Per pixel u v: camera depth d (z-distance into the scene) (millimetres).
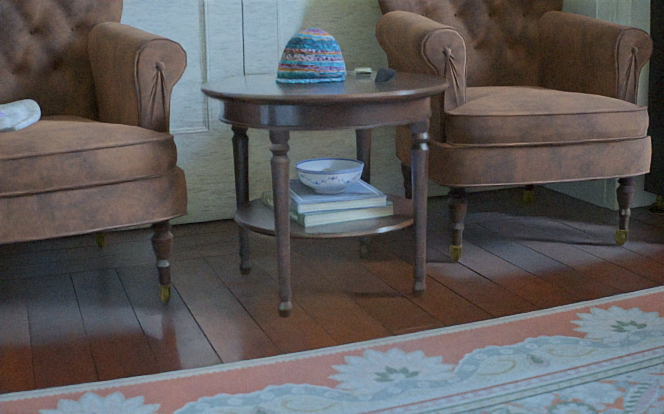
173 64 1862
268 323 1823
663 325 1722
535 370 1542
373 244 2385
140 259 2286
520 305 1889
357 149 2187
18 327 1802
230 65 2569
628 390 1440
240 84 1924
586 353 1605
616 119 2120
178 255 2317
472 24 2567
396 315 1853
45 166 1670
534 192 2960
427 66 2112
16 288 2057
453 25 2563
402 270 2155
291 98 1692
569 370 1534
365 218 1921
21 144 1687
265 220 1929
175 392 1488
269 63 2612
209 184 2622
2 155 1646
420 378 1529
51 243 2449
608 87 2255
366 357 1626
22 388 1506
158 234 1888
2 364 1609
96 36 2117
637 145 2173
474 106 2100
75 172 1701
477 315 1838
